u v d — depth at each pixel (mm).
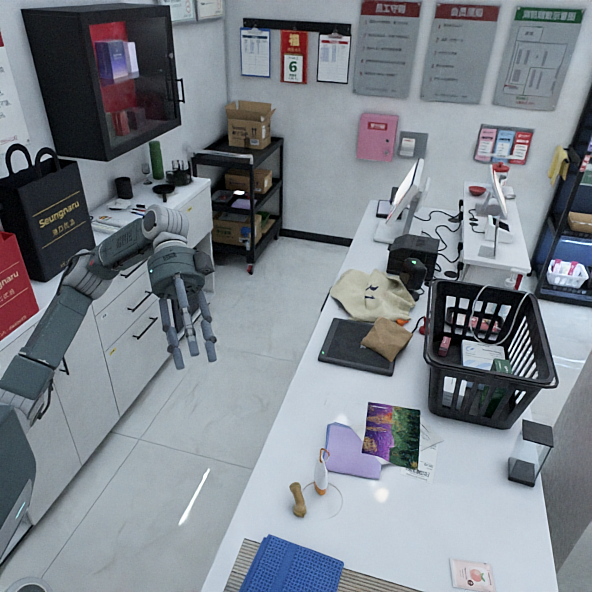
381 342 1559
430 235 2347
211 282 3299
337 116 3641
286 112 3731
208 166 3691
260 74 3592
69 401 1996
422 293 1900
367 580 991
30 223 1759
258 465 1217
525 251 1861
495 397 1327
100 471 2245
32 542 1959
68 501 2114
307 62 3498
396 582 991
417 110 3466
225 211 3512
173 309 2851
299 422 1338
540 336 1331
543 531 1092
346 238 4160
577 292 3451
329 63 3422
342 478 1193
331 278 3747
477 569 1013
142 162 2837
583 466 1760
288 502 1134
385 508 1128
